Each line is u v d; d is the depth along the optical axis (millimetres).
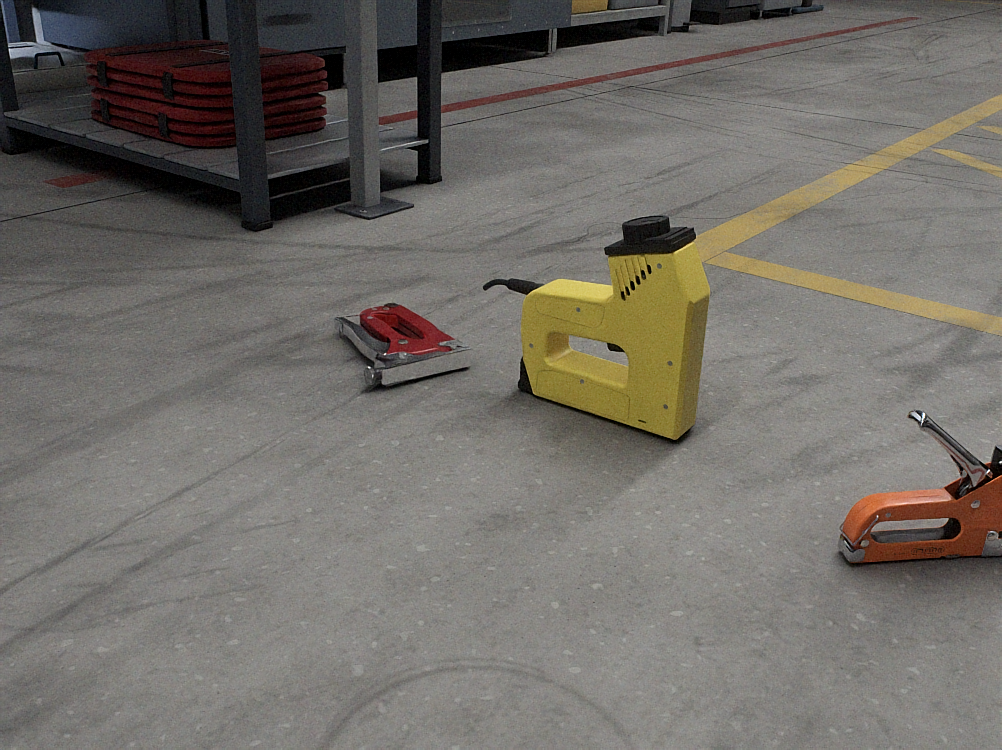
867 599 823
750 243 1706
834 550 885
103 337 1261
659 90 3141
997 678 742
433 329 1252
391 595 809
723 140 2476
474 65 3510
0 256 1528
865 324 1382
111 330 1282
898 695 722
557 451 1032
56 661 728
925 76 3606
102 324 1299
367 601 801
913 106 3015
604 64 3633
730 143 2446
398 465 996
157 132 1868
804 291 1496
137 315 1330
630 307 1023
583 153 2296
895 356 1283
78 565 832
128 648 742
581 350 1270
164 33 2570
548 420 1094
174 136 1843
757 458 1031
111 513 903
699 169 2188
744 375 1216
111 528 882
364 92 1728
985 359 1284
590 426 1084
